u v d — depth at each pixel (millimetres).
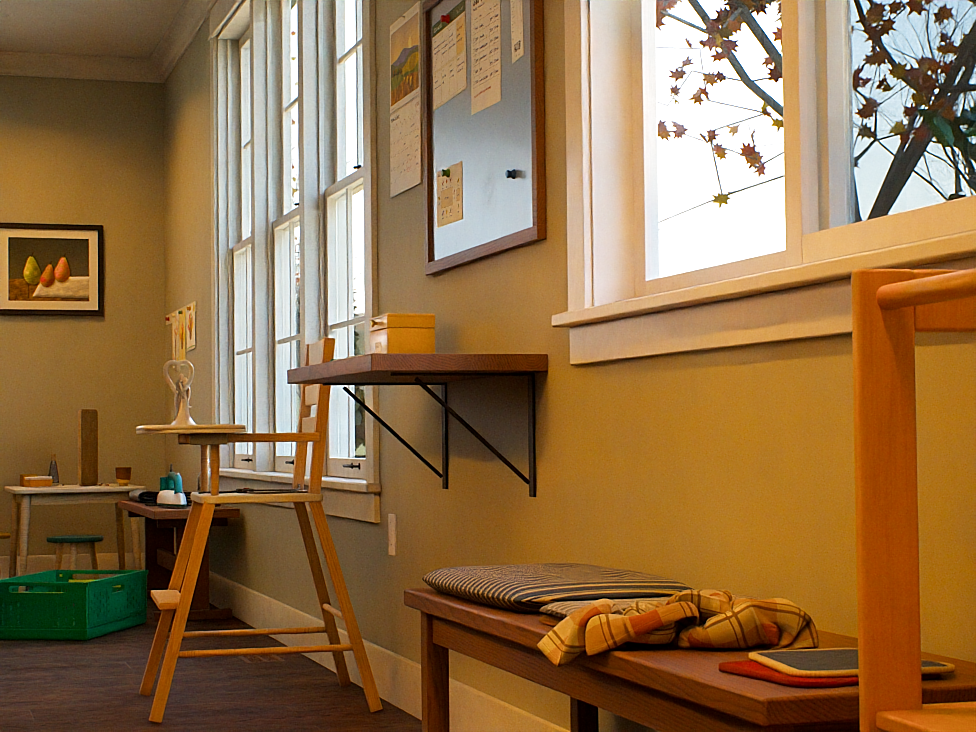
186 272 8568
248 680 5286
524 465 3789
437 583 3071
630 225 3429
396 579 4803
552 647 2415
